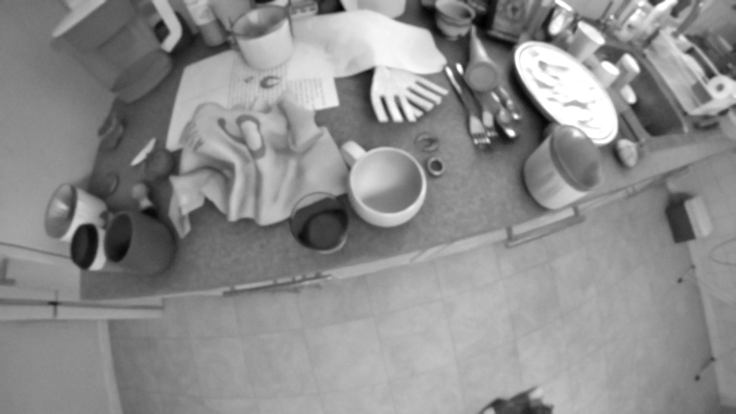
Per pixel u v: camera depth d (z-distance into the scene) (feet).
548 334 3.576
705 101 1.377
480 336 3.622
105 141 1.142
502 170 1.181
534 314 3.702
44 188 0.806
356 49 1.308
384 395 3.342
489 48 1.481
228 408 3.142
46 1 0.644
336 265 1.041
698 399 2.628
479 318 3.713
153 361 3.273
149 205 1.019
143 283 0.976
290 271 1.027
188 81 1.373
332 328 3.669
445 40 1.481
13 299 1.056
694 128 1.490
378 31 1.350
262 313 3.704
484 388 3.337
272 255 1.045
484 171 1.177
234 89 1.327
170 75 1.412
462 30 1.360
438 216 1.106
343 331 3.658
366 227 1.088
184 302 3.681
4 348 1.324
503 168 1.185
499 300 3.796
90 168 1.207
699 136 1.429
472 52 1.282
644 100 1.890
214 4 1.046
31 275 0.952
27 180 0.694
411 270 3.955
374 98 1.186
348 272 3.033
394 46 1.391
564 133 0.979
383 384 3.401
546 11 1.301
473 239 2.442
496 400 3.253
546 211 1.119
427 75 1.362
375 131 1.232
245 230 1.075
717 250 3.141
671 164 1.272
